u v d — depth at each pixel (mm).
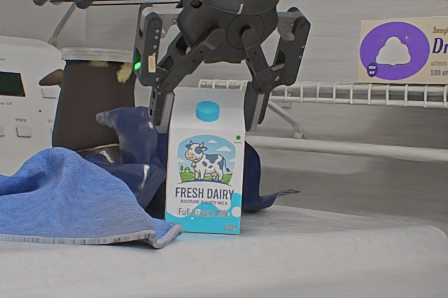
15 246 723
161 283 744
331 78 1394
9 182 848
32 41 1458
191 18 817
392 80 1198
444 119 1272
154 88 854
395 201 1320
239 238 845
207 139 859
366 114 1353
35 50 1426
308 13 1423
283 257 849
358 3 1364
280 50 883
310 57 1419
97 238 753
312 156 1415
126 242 777
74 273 704
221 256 806
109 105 1201
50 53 1442
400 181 1316
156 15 806
